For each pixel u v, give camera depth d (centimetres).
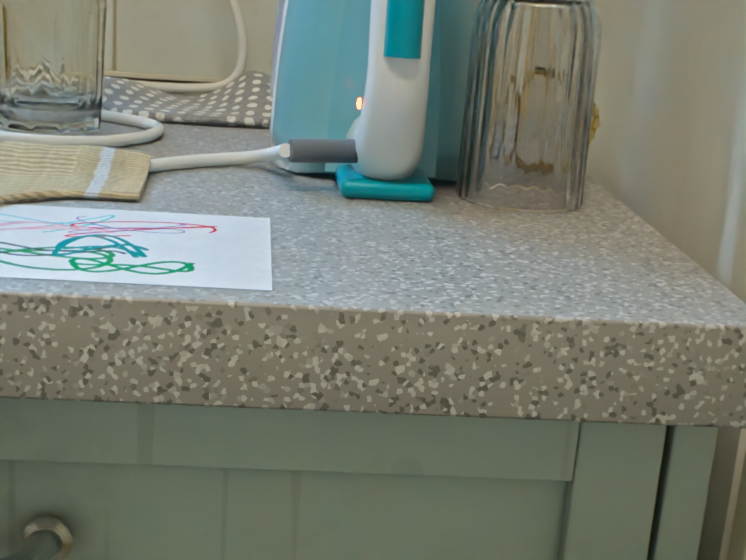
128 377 50.9
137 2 105.3
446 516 58.8
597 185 77.7
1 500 57.3
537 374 51.8
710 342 51.8
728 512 62.8
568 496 58.5
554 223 67.1
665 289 56.3
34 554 55.0
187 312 50.2
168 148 79.7
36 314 49.9
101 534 58.1
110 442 56.0
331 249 59.0
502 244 62.1
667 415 52.7
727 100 64.9
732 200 63.7
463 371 51.6
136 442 56.0
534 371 51.8
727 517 62.9
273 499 58.1
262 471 57.6
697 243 68.4
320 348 51.0
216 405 51.5
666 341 51.7
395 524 58.8
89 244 56.8
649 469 57.8
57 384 50.8
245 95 91.4
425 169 73.7
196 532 58.4
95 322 50.1
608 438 57.2
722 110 65.6
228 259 56.0
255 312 50.4
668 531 58.8
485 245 61.7
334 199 69.1
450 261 58.4
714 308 54.0
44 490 57.3
